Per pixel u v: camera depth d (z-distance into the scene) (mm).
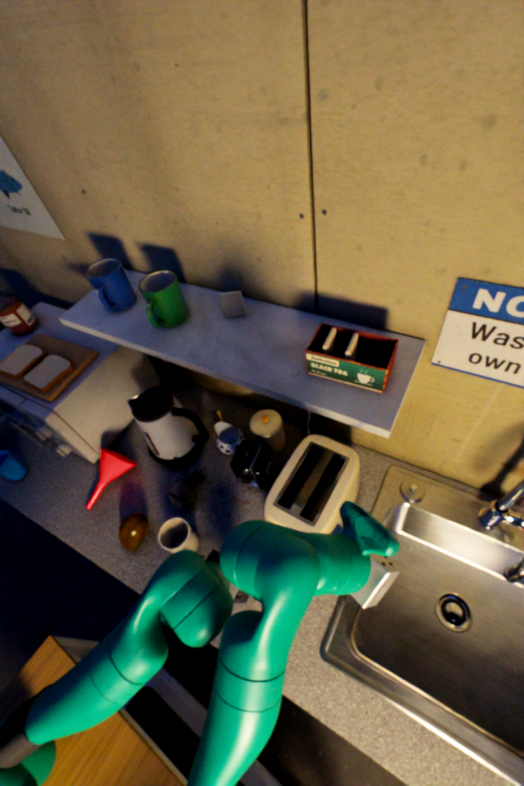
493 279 538
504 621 915
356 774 1296
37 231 1040
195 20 475
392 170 494
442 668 874
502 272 525
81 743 868
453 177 467
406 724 700
